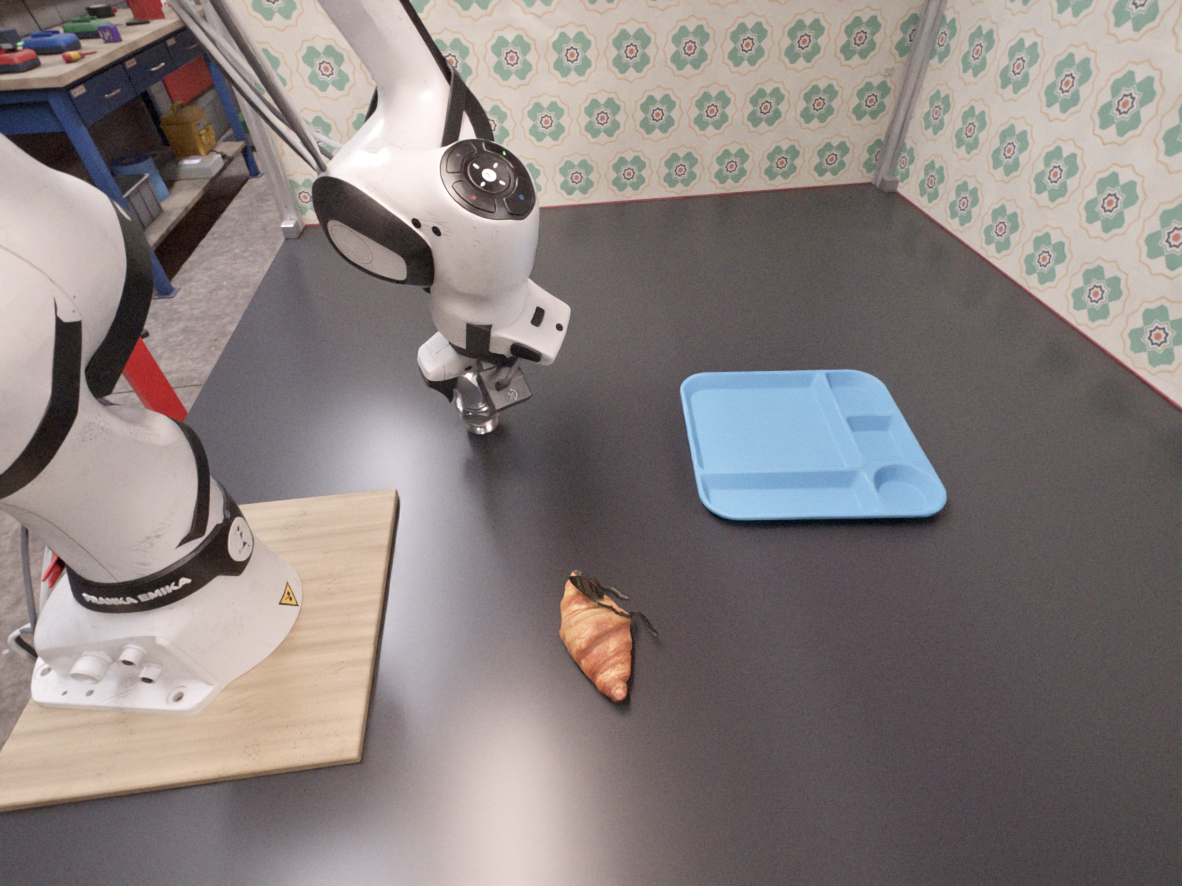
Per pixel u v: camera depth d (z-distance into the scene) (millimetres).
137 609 462
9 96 2212
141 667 512
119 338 408
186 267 2998
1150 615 570
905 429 737
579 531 660
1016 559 619
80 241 370
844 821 454
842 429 745
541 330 569
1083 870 428
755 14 1113
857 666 541
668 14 1096
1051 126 924
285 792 478
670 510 679
